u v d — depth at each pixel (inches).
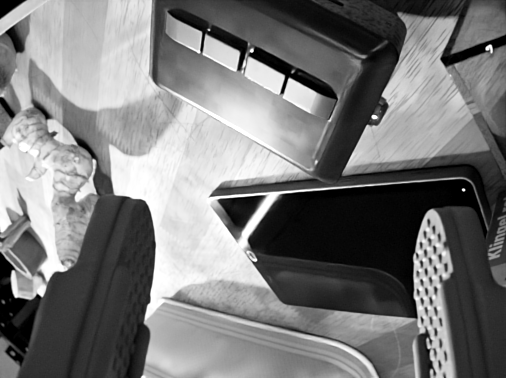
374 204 10.77
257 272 16.78
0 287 184.70
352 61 5.85
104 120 15.43
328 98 6.40
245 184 13.63
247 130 7.82
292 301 16.03
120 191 18.34
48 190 23.00
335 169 7.54
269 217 13.39
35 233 30.15
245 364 17.92
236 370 17.88
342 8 5.85
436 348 3.88
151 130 14.34
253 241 14.72
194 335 20.68
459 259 3.81
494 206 9.31
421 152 9.54
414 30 7.79
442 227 4.09
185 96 8.07
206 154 13.66
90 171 17.29
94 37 12.71
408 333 14.33
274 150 7.81
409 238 10.87
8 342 225.07
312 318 16.97
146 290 4.71
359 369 16.66
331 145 7.06
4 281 184.79
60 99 16.13
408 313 12.90
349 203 11.21
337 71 6.08
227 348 19.12
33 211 27.02
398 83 8.75
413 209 10.19
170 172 15.37
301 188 11.87
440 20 7.35
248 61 6.67
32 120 16.67
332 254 12.97
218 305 20.76
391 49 5.64
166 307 23.31
